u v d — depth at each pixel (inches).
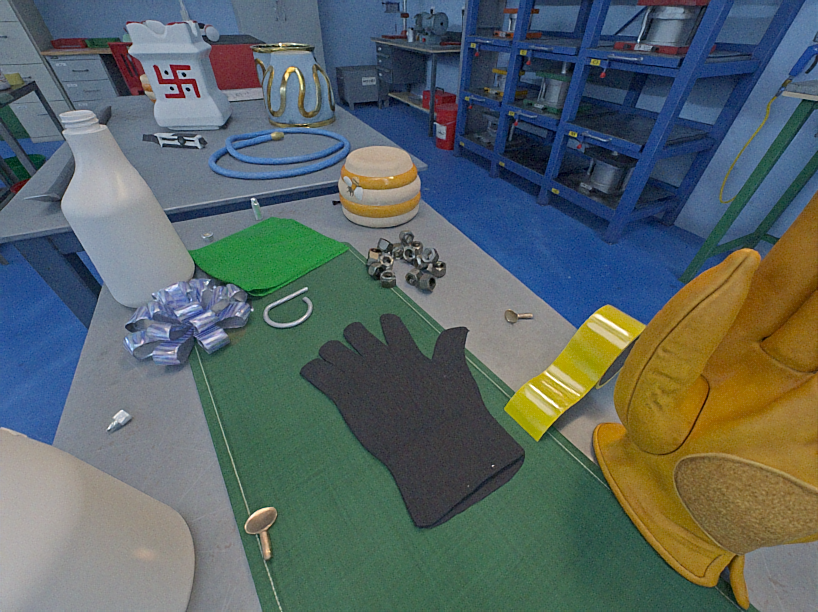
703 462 7.24
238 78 62.45
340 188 21.34
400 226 21.98
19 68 123.26
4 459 4.95
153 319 13.18
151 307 13.16
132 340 13.06
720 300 6.26
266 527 8.96
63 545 5.00
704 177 79.22
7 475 4.87
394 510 9.42
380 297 16.36
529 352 13.98
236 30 160.17
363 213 20.95
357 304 15.96
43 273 23.64
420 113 179.23
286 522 9.19
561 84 85.45
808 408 5.95
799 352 6.17
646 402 7.90
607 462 10.11
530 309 15.98
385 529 9.08
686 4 58.99
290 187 26.64
